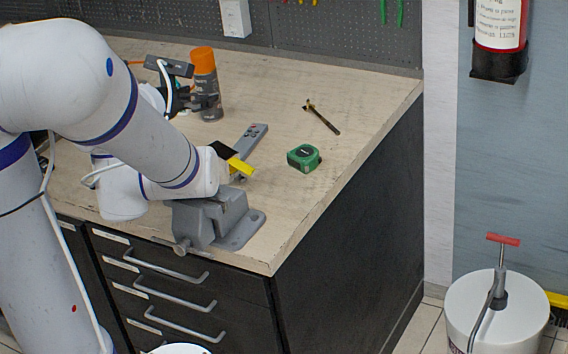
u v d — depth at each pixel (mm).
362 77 2029
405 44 1951
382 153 1861
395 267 2192
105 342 1066
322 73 2055
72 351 987
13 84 712
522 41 1727
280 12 2037
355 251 1848
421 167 2197
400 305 2336
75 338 985
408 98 1942
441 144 2149
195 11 2151
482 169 2148
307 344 1695
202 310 1549
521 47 1735
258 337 1594
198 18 2165
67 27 732
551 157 2026
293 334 1607
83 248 1671
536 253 2269
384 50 1989
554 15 1753
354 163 1704
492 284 2109
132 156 1008
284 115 1869
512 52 1721
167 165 1120
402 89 1968
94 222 1592
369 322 2085
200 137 1796
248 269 1457
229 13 2051
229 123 1846
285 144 1758
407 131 2000
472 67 1802
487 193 2197
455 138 2116
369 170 1805
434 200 2297
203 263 1500
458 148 2134
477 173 2164
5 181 807
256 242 1468
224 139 1784
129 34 2326
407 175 2091
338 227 1707
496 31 1687
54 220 879
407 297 2390
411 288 2409
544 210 2152
